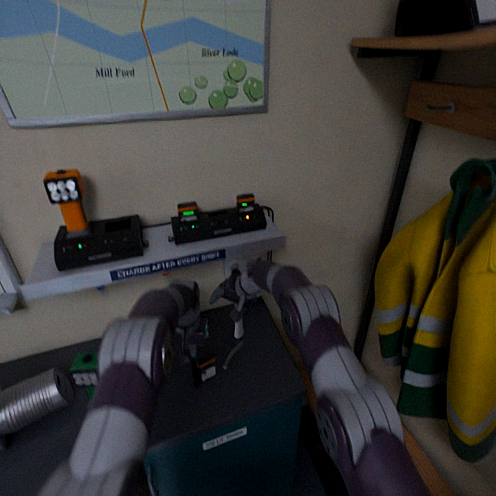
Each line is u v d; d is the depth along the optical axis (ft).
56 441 2.698
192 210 2.895
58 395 2.756
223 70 2.702
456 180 2.373
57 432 2.755
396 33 2.583
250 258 3.738
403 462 1.217
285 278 1.902
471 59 2.872
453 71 3.020
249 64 2.748
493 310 2.262
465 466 3.643
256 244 2.868
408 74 3.331
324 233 3.984
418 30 2.702
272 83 2.912
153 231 3.069
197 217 2.948
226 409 2.894
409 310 3.191
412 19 2.620
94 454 1.071
